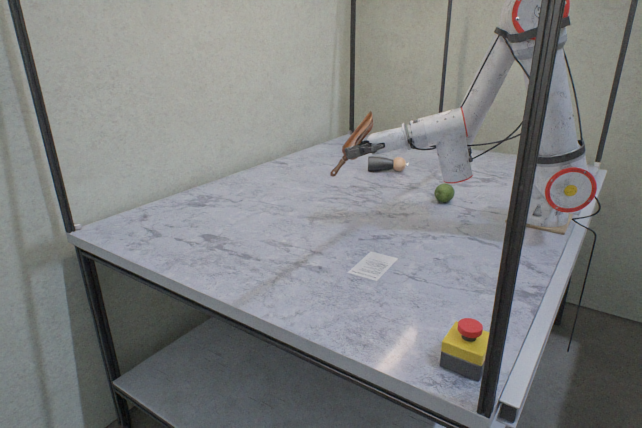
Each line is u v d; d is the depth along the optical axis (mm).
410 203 1490
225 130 1805
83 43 1287
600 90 1951
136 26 1408
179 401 1411
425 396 722
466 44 2201
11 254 1244
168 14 1491
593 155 2044
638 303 2133
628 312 2171
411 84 2422
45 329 1365
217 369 1543
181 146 1643
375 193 1584
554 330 2109
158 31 1473
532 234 1256
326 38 2236
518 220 548
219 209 1460
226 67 1743
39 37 1192
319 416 1350
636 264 2086
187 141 1661
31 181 1248
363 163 1939
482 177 1738
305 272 1075
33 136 1229
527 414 1653
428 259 1128
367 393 1433
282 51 1989
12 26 1137
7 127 1173
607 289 2192
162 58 1505
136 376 1516
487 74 1198
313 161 1977
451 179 1218
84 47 1291
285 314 917
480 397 662
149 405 1397
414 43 2343
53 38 1220
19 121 1193
